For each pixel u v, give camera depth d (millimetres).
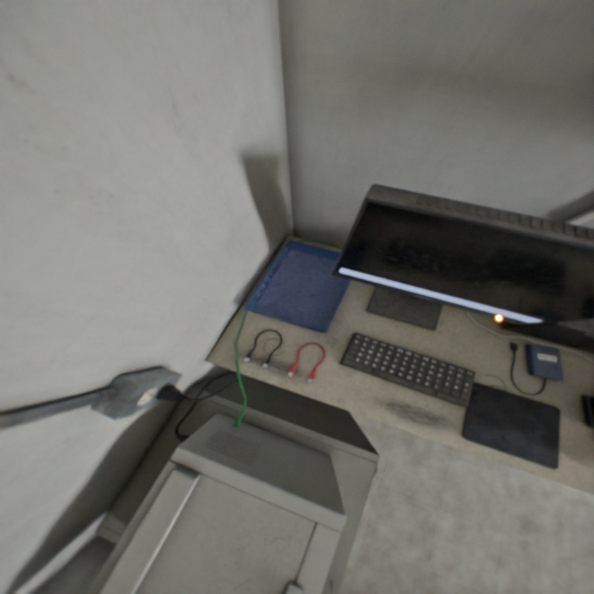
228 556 327
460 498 1021
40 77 133
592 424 514
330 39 284
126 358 317
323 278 690
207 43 214
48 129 146
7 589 316
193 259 352
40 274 179
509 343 606
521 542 959
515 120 307
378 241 369
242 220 436
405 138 375
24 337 189
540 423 525
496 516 994
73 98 150
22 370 200
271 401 687
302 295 667
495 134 330
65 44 136
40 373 216
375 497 1026
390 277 496
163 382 362
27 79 129
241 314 648
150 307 313
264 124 356
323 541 332
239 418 523
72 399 255
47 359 215
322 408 792
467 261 346
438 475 1056
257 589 313
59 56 136
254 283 688
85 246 199
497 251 302
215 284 458
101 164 181
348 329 627
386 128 369
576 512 997
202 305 449
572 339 537
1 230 148
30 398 218
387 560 941
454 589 904
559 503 1010
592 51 232
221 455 394
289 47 305
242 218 432
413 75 294
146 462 529
